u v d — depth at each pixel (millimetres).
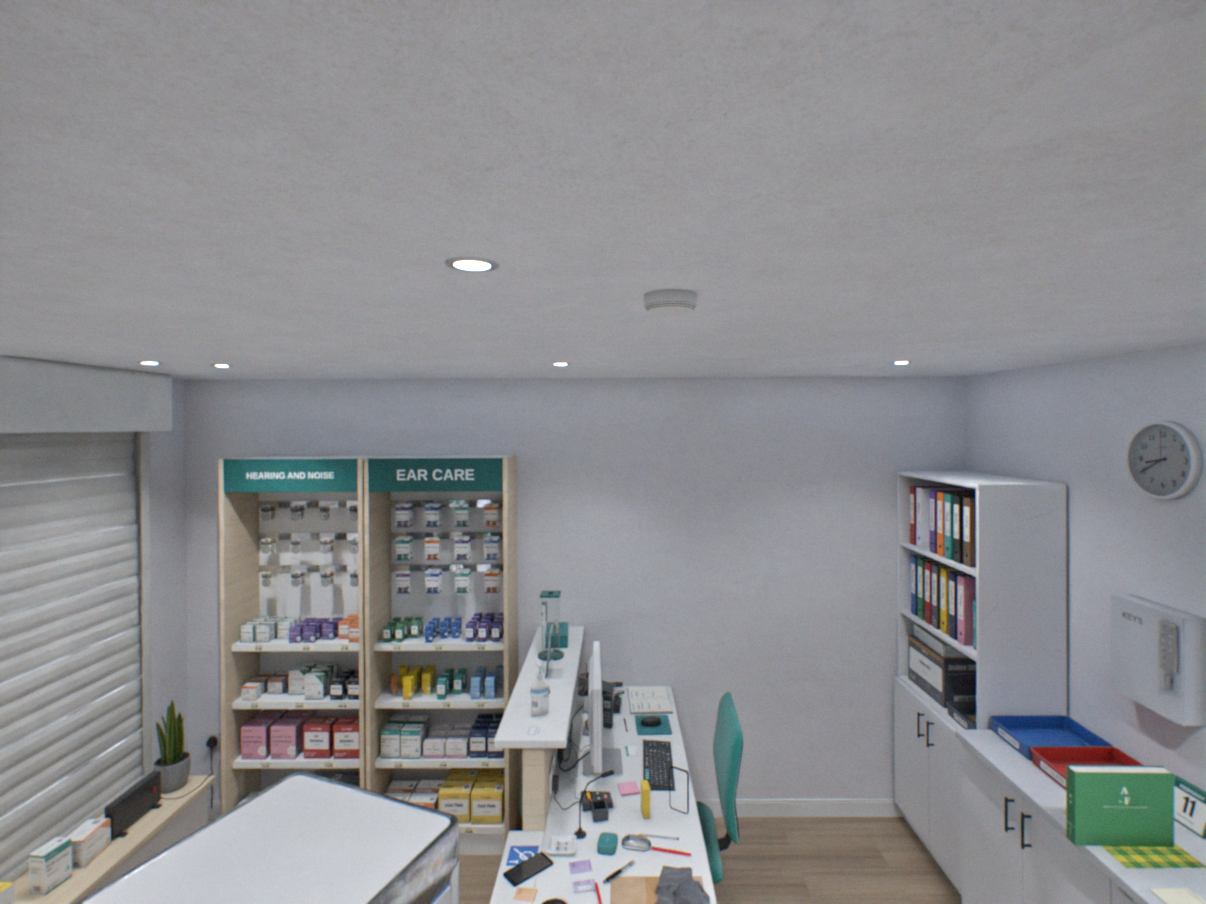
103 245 912
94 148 596
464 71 469
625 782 2530
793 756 3497
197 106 519
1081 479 2609
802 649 3493
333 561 3463
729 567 3492
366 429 3492
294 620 3341
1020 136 579
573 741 2881
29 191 703
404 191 708
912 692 3257
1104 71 473
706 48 442
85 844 2477
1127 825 1912
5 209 760
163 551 3320
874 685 3494
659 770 2604
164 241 894
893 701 3494
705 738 3497
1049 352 2331
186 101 511
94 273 1076
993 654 2681
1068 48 444
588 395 3488
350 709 3467
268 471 3148
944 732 2928
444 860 1821
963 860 2628
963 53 449
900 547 3441
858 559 3490
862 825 3409
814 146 598
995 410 3199
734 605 3493
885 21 413
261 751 3235
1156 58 457
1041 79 484
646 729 2983
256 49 441
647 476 3490
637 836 2174
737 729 2460
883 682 3493
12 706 2433
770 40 433
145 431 3086
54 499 2651
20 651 2477
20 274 1081
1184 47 443
